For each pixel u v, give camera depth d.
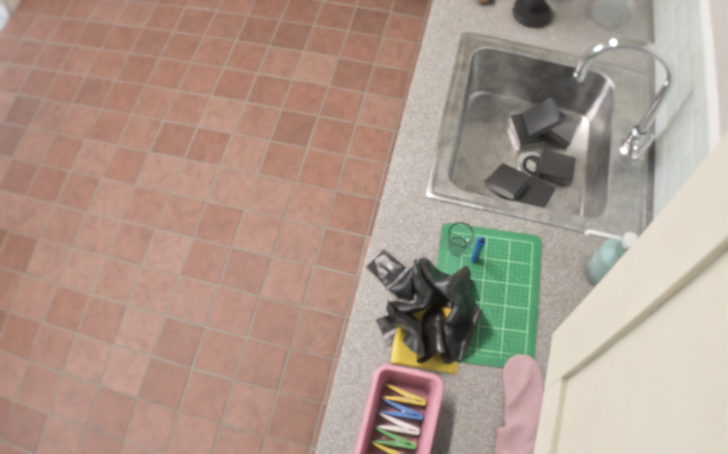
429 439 1.170
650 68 1.619
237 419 2.116
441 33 1.648
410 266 1.378
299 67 2.727
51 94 2.676
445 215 1.429
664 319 0.427
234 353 2.214
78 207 2.441
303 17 2.850
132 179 2.495
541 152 1.699
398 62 2.743
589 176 1.641
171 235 2.397
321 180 2.498
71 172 2.507
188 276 2.329
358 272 2.346
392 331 1.316
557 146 1.708
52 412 2.101
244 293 2.307
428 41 1.635
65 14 2.882
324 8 2.875
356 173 2.513
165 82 2.695
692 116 1.274
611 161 1.491
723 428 0.301
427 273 1.320
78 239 2.383
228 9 2.872
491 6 1.693
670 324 0.413
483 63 1.679
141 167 2.519
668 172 1.373
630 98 1.571
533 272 1.372
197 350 2.216
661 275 0.432
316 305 2.291
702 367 0.346
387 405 1.251
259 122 2.609
